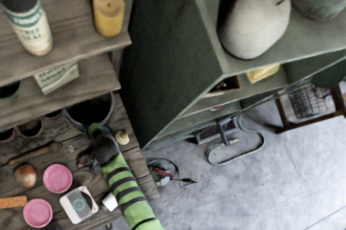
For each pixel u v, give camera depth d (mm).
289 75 967
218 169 2290
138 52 867
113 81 864
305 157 2535
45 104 813
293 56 565
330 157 2628
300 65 898
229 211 2360
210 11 501
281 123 2420
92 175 1202
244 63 533
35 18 420
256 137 2361
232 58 525
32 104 802
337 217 2736
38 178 1136
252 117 2330
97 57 840
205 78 559
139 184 1265
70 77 803
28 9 393
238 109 1343
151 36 714
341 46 601
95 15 509
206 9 469
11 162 1076
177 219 2235
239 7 437
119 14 505
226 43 502
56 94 819
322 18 562
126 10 599
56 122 1132
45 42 500
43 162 1135
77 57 560
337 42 597
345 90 1608
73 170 1176
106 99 1112
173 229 2235
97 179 1210
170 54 658
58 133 1140
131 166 1247
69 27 545
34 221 1143
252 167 2379
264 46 483
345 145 2675
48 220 1141
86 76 838
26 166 1076
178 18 544
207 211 2302
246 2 428
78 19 548
